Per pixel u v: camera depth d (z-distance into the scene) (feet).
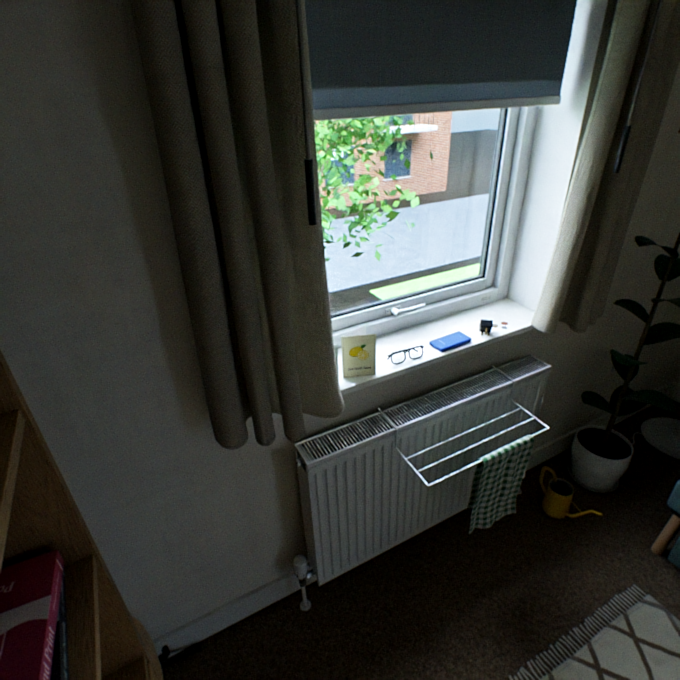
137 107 2.669
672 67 3.969
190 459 3.971
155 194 2.918
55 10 2.322
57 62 2.413
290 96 2.542
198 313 2.938
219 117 2.383
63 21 2.354
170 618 4.744
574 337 6.163
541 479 6.591
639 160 4.234
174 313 3.324
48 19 2.324
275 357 3.234
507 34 3.914
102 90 2.556
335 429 4.513
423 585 5.556
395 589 5.523
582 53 4.278
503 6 3.787
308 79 2.547
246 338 3.063
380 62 3.491
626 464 6.383
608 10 4.015
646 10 3.492
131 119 2.680
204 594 4.836
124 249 2.972
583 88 4.355
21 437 1.706
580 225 4.331
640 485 6.807
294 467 4.645
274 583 5.266
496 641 4.973
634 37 3.572
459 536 6.140
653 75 3.789
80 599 2.049
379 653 4.906
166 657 4.510
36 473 1.931
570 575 5.608
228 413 3.358
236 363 3.568
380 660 4.845
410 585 5.561
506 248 5.546
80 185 2.702
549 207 5.034
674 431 7.573
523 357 5.575
